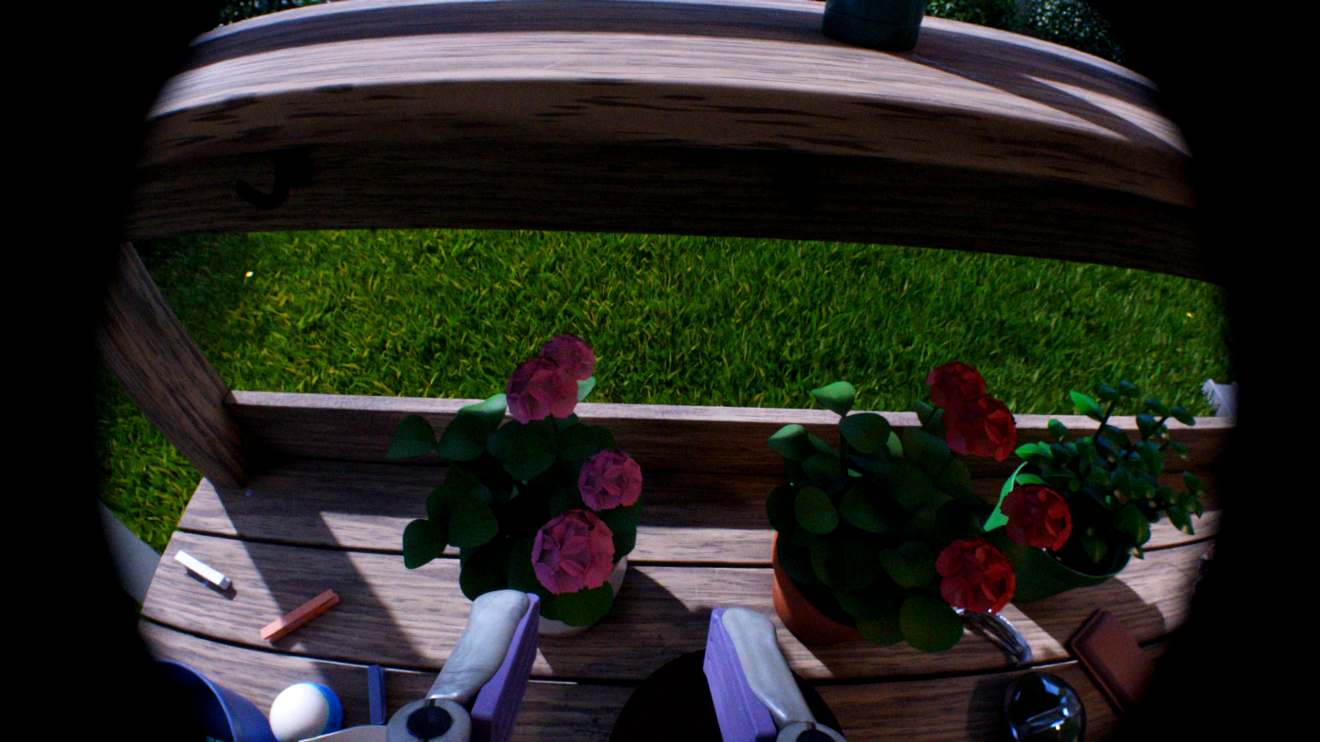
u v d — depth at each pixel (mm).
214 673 382
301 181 302
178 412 422
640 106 141
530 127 145
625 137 148
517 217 329
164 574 436
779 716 77
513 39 166
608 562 234
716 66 148
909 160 151
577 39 166
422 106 140
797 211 282
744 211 325
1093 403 384
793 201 291
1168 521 518
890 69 159
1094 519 357
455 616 440
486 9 205
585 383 382
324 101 137
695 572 478
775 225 332
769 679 85
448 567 470
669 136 147
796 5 234
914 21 172
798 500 325
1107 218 316
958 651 430
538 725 385
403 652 415
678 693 387
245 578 445
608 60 148
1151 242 327
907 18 170
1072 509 364
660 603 457
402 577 461
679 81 137
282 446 532
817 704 363
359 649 413
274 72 148
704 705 394
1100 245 333
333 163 298
